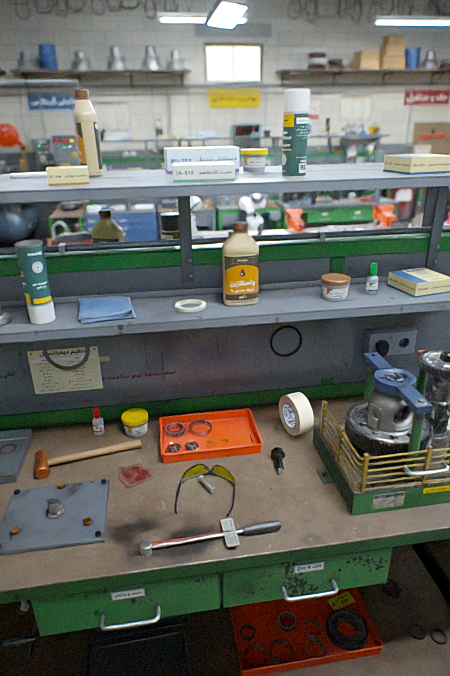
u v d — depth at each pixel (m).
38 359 1.478
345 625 1.635
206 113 8.224
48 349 1.471
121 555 1.114
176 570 1.109
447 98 8.738
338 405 1.693
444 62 8.181
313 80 8.277
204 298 1.430
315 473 1.365
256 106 8.294
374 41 8.180
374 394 1.272
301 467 1.390
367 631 1.593
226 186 1.190
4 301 1.385
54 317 1.285
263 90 8.218
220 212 5.828
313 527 1.182
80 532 1.164
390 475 1.240
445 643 1.575
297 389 1.695
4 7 7.210
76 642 1.601
